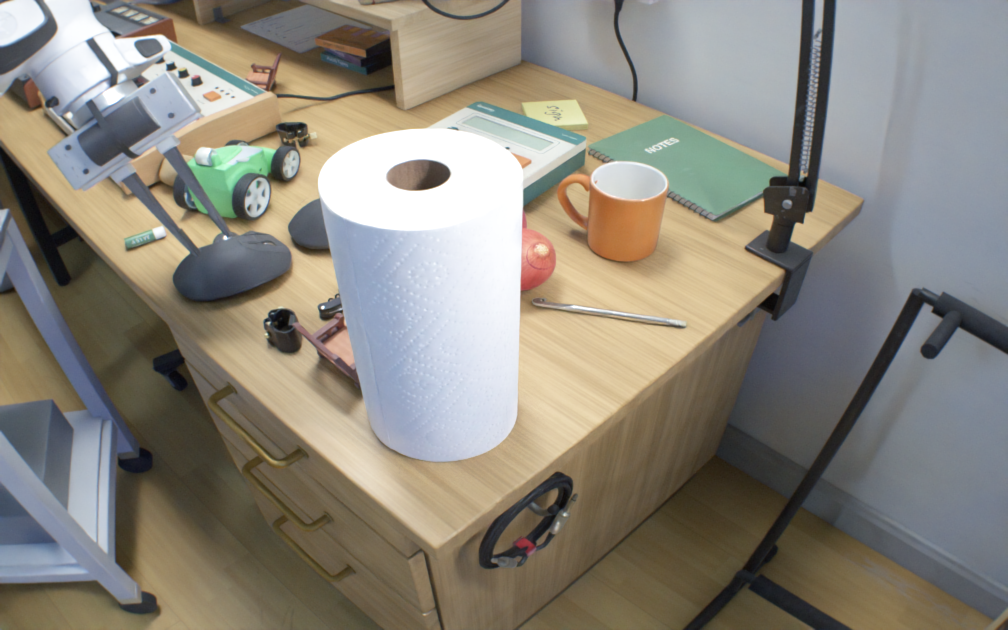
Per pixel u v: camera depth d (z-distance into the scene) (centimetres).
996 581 116.1
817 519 141.6
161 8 155.6
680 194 96.4
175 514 143.6
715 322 81.2
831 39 68.8
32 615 122.6
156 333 181.5
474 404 63.3
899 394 114.5
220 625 125.8
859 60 89.7
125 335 180.9
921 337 106.0
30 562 110.1
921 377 109.6
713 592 131.1
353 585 110.1
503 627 115.4
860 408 101.3
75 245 208.0
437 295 53.3
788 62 97.4
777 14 94.1
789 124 103.1
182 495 147.1
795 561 134.8
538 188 96.2
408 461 68.5
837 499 135.8
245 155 93.1
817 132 76.5
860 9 85.2
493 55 121.0
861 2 84.5
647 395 76.4
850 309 113.2
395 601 96.1
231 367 76.9
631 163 87.0
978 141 83.6
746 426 145.2
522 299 84.1
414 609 91.3
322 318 82.1
